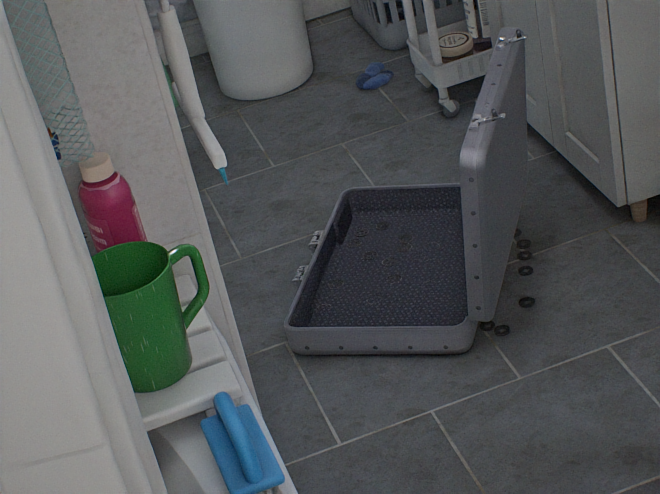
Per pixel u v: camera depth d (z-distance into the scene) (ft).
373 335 7.775
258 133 10.356
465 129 9.813
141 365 4.661
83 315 2.949
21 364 2.718
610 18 7.666
